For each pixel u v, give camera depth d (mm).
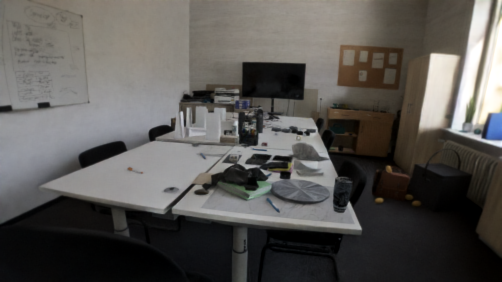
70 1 2379
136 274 420
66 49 2407
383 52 4424
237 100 4730
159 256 428
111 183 1319
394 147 4670
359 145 4592
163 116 4550
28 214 2181
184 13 4830
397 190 2812
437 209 2558
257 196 1206
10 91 1921
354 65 4606
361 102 4768
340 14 4424
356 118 4478
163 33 4204
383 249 1942
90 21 2673
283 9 4621
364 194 3022
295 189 1277
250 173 1330
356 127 4747
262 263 1421
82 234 386
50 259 390
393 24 4263
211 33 5043
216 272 1676
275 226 1001
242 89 4819
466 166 2688
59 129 2464
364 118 4445
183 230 2166
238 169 1302
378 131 4447
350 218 1024
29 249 385
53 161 2425
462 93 3105
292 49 4792
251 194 1173
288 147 2212
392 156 4594
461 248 1923
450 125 3282
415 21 4163
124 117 3492
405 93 3992
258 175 1346
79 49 2566
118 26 3127
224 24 4937
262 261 1416
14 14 1862
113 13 3002
